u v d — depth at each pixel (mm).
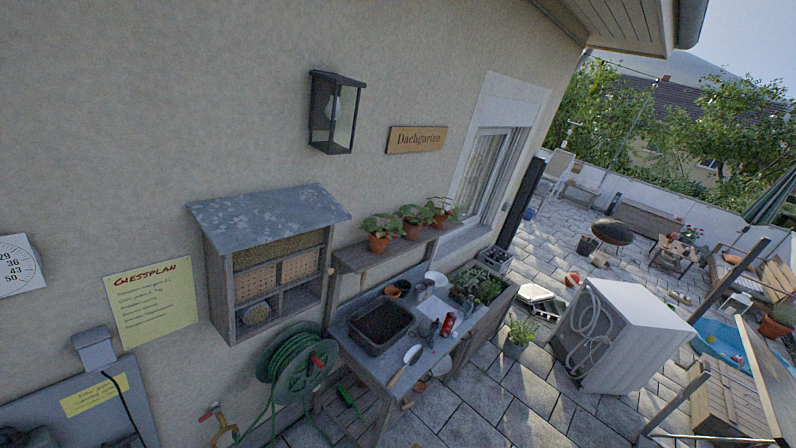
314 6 961
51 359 877
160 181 872
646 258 6052
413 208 1982
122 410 1083
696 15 2107
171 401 1262
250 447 1843
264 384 1676
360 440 1901
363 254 1597
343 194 1445
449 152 1990
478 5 1532
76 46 646
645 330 2510
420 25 1315
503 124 2407
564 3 2182
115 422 1084
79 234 794
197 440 1487
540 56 2330
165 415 1273
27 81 621
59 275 802
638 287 3028
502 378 2835
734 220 6664
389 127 1466
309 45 1005
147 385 1145
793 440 1284
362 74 1211
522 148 3007
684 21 2227
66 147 704
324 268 1329
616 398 2910
